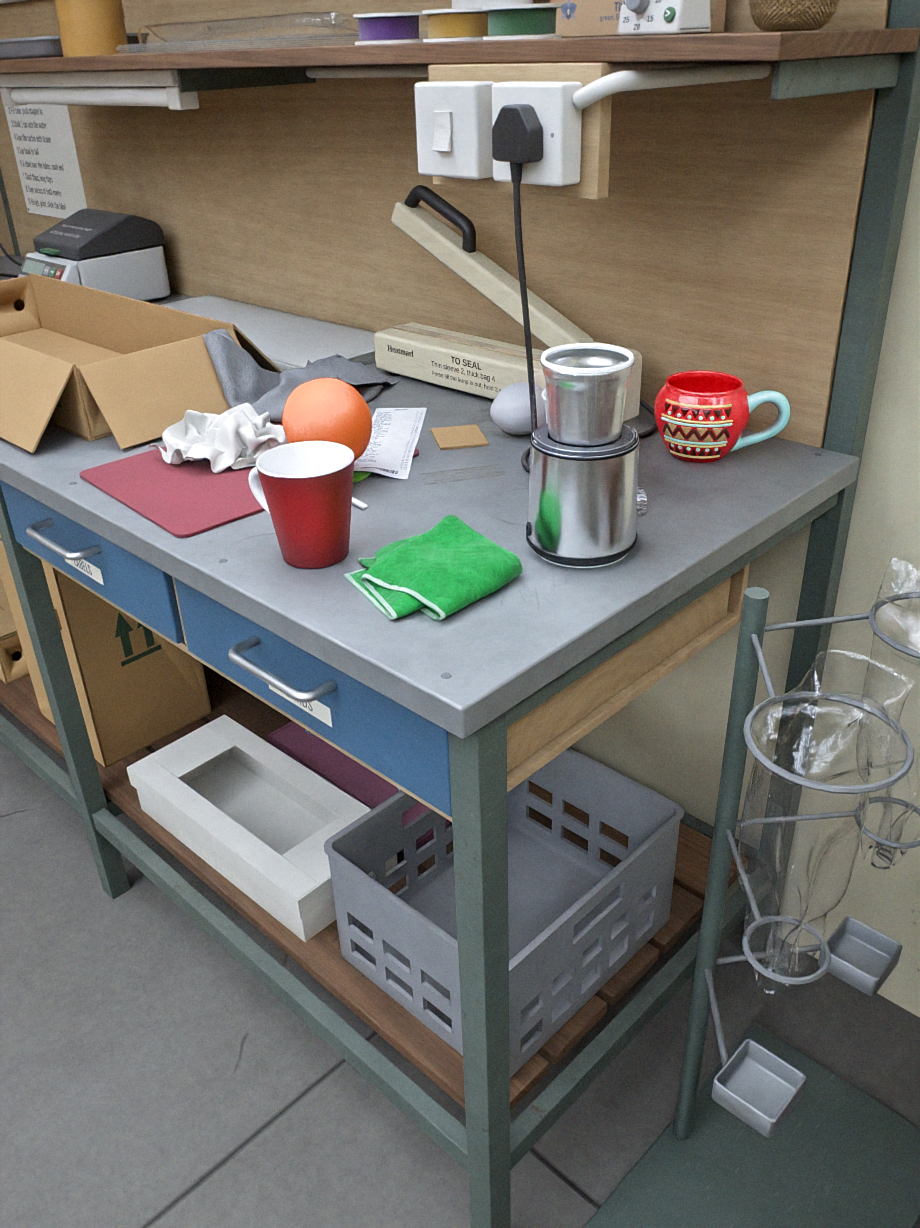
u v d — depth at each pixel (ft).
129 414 4.100
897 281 3.645
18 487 3.987
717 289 3.911
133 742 5.759
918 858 4.542
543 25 3.237
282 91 5.199
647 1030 4.884
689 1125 4.310
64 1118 4.569
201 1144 4.443
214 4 5.307
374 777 5.433
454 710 2.463
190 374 4.308
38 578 4.756
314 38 4.895
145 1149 4.429
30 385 4.166
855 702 2.732
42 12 6.498
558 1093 3.920
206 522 3.404
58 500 3.742
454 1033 3.959
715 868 3.550
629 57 2.854
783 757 4.585
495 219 4.546
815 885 5.037
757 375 3.933
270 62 3.897
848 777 4.643
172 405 4.220
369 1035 4.912
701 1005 3.908
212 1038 4.923
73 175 7.005
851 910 4.934
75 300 5.457
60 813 6.413
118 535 3.478
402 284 5.129
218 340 4.330
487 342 4.554
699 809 5.409
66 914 5.660
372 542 3.258
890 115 3.245
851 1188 4.143
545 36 3.238
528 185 3.240
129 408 4.108
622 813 4.523
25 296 5.753
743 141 3.612
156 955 5.385
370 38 3.652
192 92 4.665
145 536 3.355
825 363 3.720
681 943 5.343
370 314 5.389
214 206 5.995
